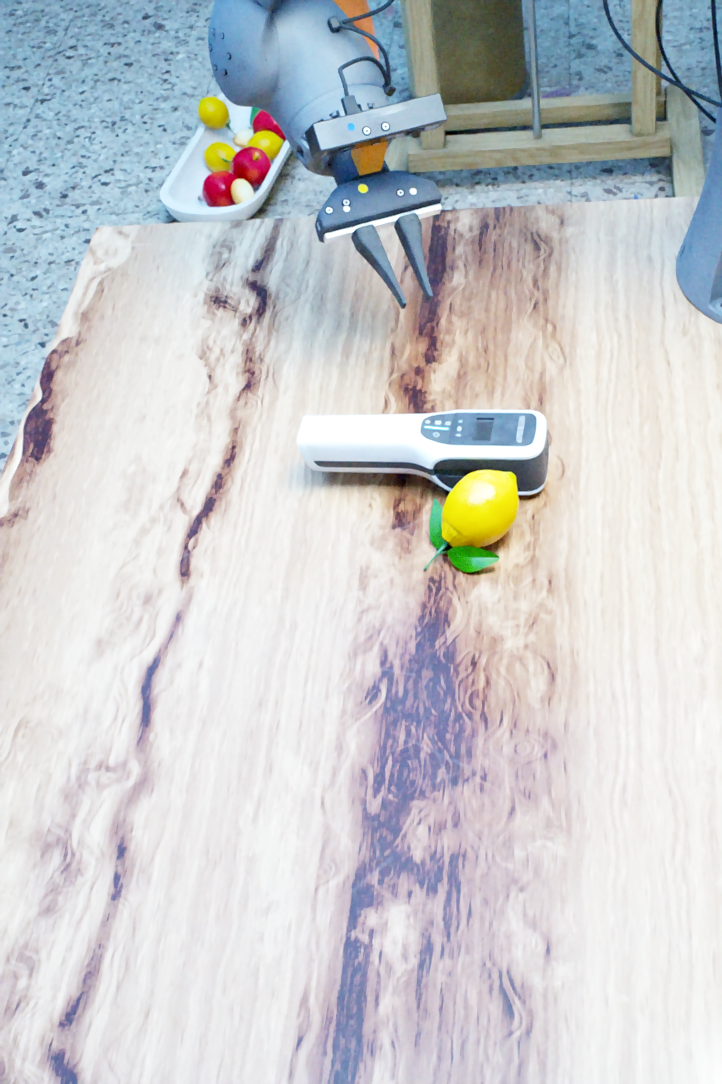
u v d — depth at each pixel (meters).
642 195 3.162
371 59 1.501
